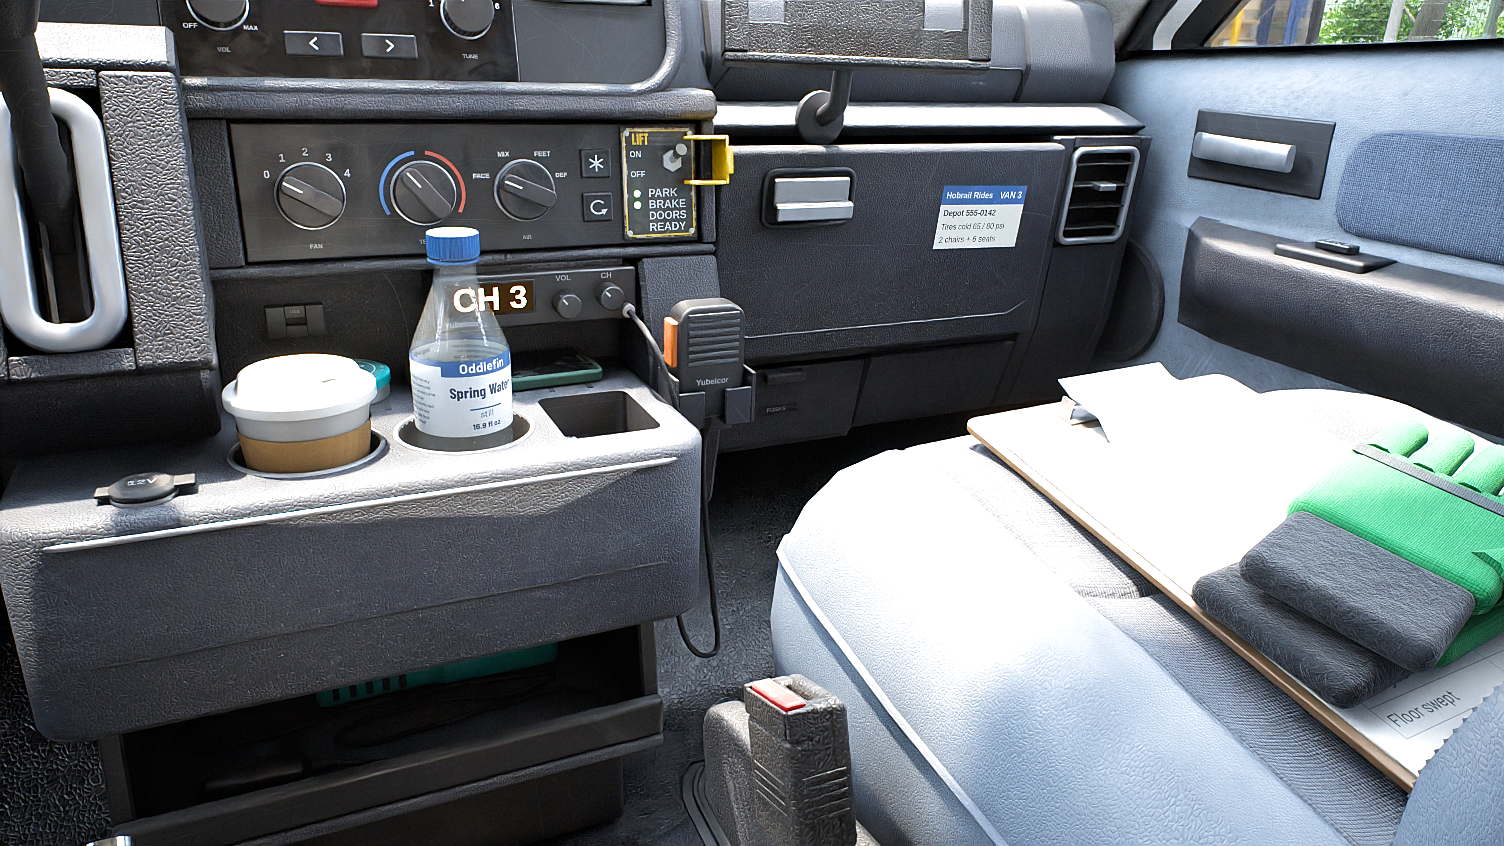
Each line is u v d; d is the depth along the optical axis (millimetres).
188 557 595
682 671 1085
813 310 984
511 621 700
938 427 1300
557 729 792
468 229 679
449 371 670
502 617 696
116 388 609
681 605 758
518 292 784
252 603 620
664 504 721
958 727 451
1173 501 561
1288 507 506
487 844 851
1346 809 399
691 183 812
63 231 593
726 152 809
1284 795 377
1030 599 464
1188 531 537
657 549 731
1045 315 1142
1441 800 284
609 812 895
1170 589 494
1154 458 599
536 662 916
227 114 673
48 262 588
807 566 563
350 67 705
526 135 771
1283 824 366
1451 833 276
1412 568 462
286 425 629
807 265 960
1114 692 412
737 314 798
